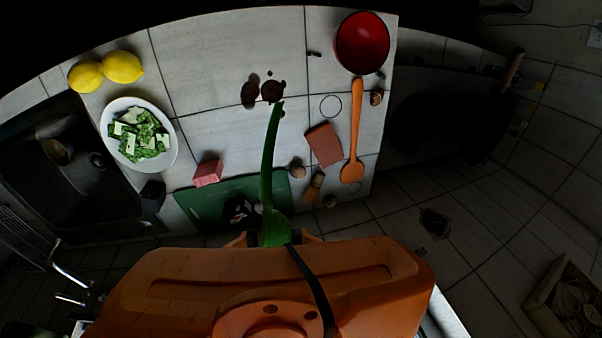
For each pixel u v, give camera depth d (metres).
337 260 0.106
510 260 0.368
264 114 0.373
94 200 0.471
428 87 0.482
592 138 0.315
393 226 0.544
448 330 0.316
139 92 0.264
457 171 0.758
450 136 0.651
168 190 0.410
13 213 0.232
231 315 0.059
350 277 0.093
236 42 0.274
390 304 0.063
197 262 0.096
